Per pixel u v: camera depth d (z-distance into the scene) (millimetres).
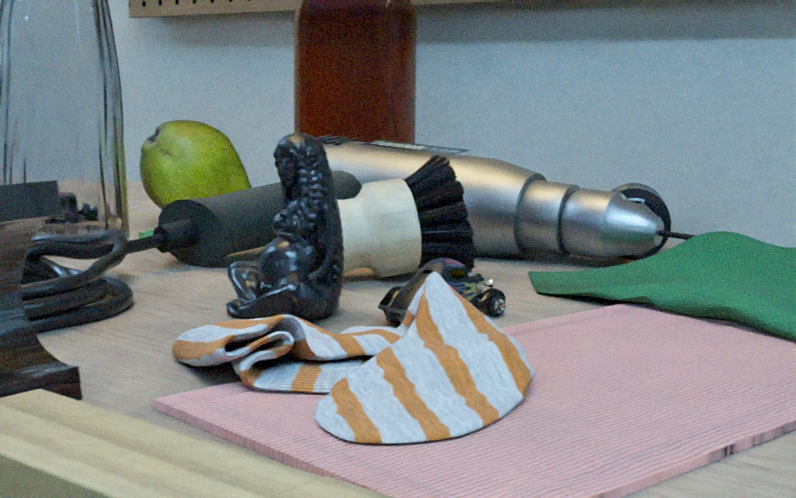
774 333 464
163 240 620
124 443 272
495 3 858
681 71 763
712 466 317
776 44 719
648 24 776
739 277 585
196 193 798
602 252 639
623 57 791
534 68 841
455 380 375
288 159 501
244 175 827
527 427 341
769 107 726
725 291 493
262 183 1050
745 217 744
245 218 642
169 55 1122
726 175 750
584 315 503
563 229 647
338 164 721
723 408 363
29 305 462
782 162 724
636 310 515
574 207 643
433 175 592
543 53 834
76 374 374
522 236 662
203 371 414
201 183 797
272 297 491
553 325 482
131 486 244
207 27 1080
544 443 326
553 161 838
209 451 267
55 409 299
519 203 660
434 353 394
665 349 441
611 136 804
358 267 596
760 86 728
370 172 706
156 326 487
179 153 793
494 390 367
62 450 266
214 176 801
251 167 1058
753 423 347
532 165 850
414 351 400
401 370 383
